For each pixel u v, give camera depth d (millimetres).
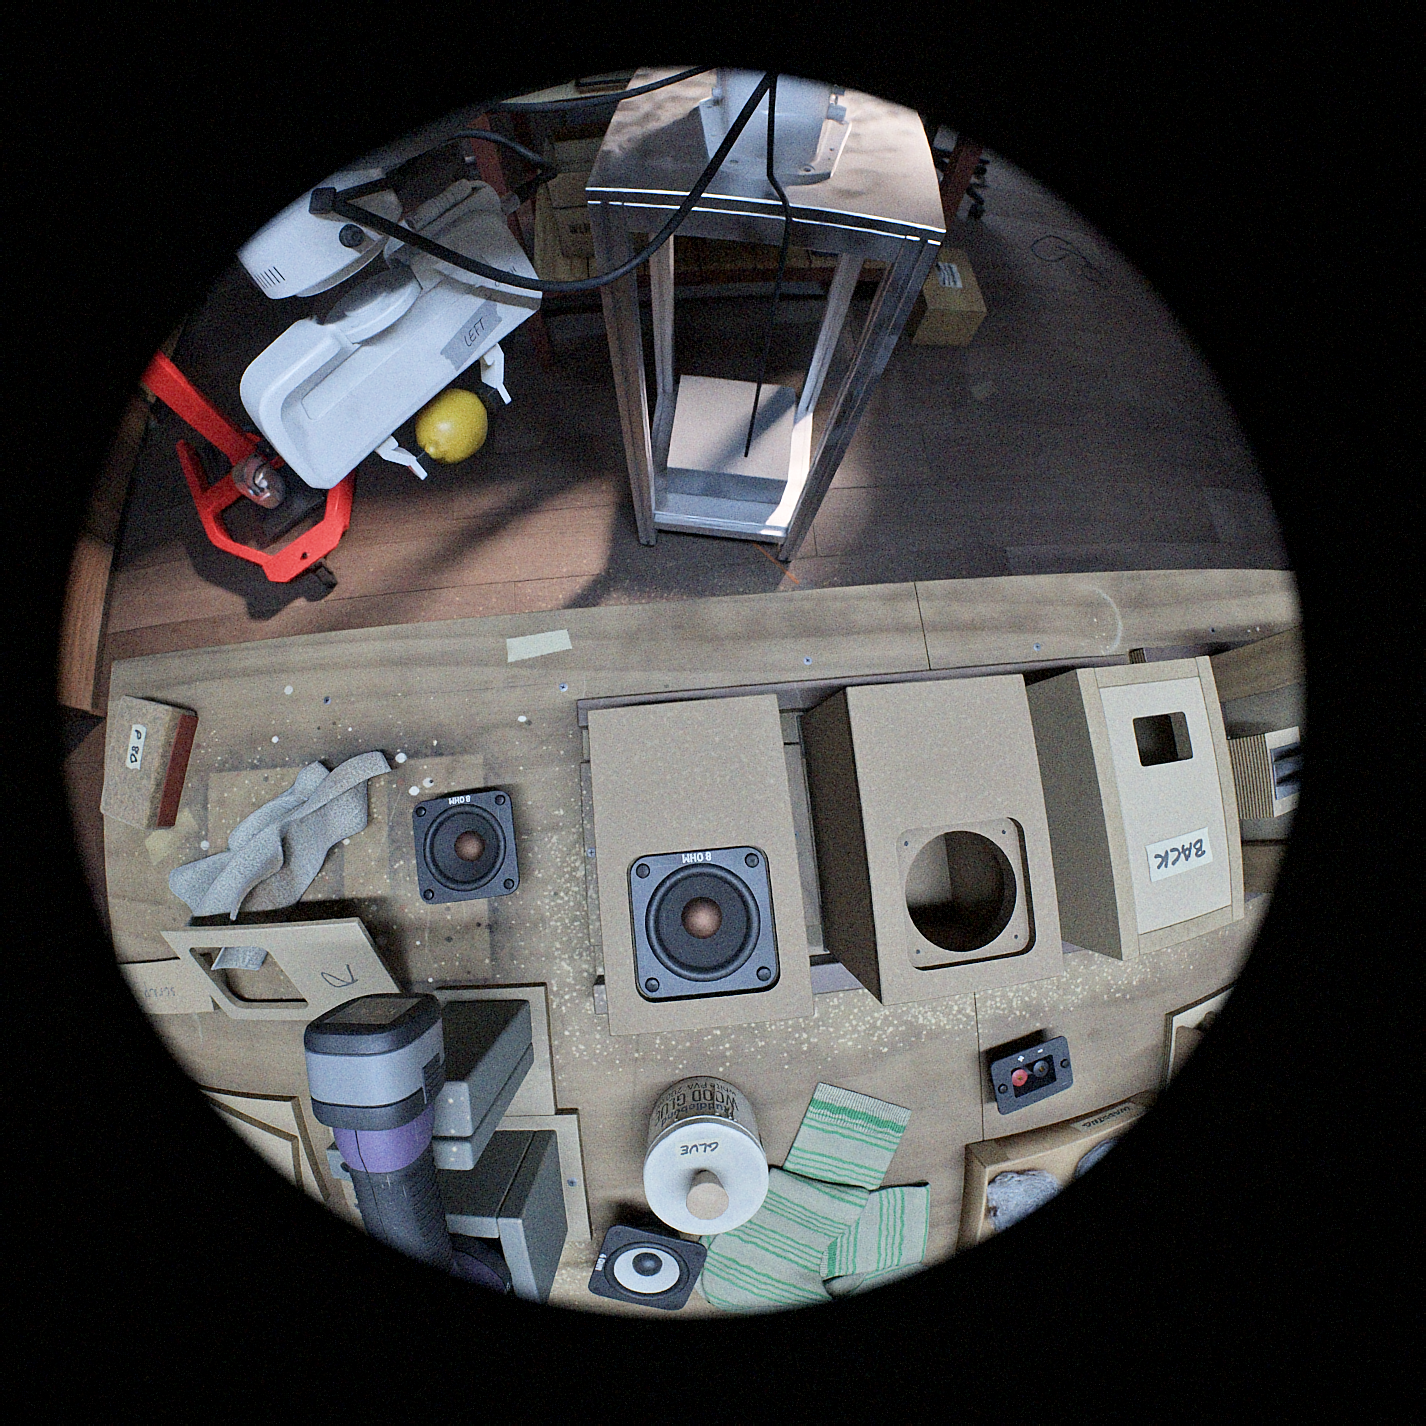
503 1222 247
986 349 1504
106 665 1319
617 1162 345
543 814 391
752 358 1487
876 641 416
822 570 1364
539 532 1383
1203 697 281
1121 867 263
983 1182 311
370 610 1345
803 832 358
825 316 1014
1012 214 1640
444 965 371
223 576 1366
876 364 708
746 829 268
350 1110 188
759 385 738
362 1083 191
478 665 412
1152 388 1494
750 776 273
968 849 330
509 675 411
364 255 240
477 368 1484
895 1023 363
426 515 1395
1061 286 1569
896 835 267
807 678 410
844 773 295
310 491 1372
